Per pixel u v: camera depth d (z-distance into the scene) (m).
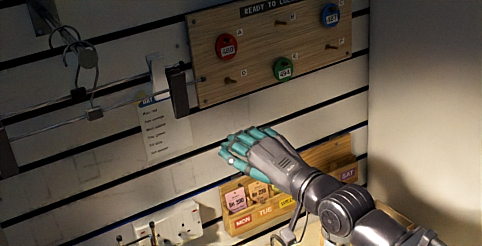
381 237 0.811
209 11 1.091
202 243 1.337
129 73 1.073
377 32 1.312
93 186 1.128
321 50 1.272
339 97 1.398
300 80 1.294
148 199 1.208
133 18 1.034
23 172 1.042
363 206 0.856
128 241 1.225
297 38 1.224
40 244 1.119
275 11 1.168
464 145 1.186
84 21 0.991
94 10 0.992
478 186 1.189
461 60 1.119
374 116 1.425
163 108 1.138
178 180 1.229
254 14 1.145
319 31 1.248
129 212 1.197
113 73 1.056
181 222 1.231
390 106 1.357
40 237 1.113
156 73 0.945
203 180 1.264
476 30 1.064
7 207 1.053
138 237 1.188
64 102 1.046
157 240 1.130
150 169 1.199
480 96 1.107
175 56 1.108
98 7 0.994
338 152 1.434
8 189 1.041
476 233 1.240
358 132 1.461
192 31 1.089
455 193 1.257
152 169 1.191
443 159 1.256
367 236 0.820
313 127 1.373
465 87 1.133
